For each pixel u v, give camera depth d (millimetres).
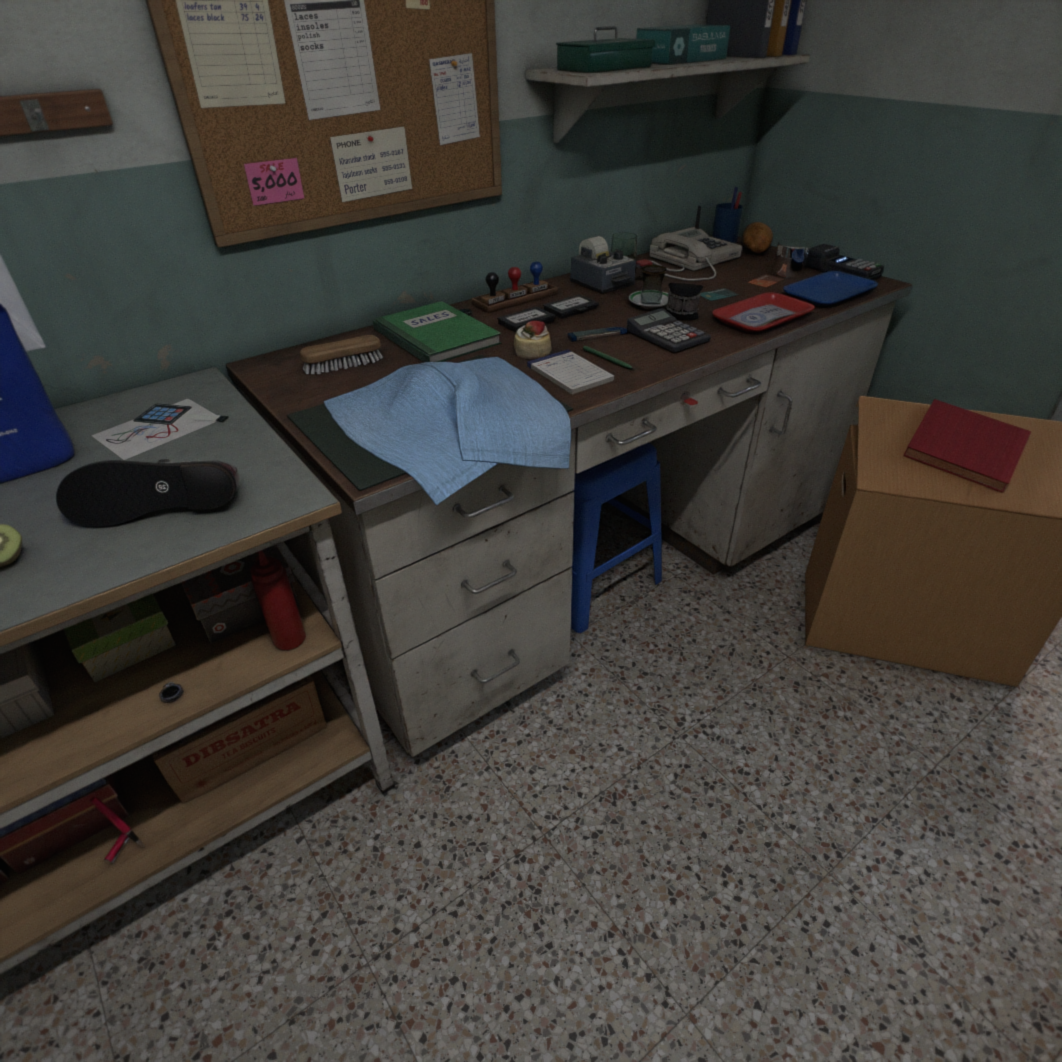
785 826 1440
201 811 1302
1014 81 1503
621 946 1265
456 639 1380
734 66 1584
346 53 1276
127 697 1127
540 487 1307
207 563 955
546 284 1722
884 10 1648
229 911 1325
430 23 1337
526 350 1411
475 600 1356
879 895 1328
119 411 1273
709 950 1257
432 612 1298
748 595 1986
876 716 1651
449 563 1260
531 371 1377
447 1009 1191
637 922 1297
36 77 1058
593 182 1761
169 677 1159
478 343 1456
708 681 1743
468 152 1509
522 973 1233
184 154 1217
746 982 1216
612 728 1637
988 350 1747
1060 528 1440
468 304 1677
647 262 1727
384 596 1203
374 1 1262
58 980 1237
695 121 1861
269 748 1371
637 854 1398
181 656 1196
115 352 1305
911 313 1865
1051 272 1579
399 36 1315
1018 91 1504
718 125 1916
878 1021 1167
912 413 1642
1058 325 1607
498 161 1555
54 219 1154
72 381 1286
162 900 1343
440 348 1415
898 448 1579
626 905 1321
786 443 1797
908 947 1255
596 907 1319
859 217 1879
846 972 1225
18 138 1079
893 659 1773
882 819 1448
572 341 1487
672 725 1641
